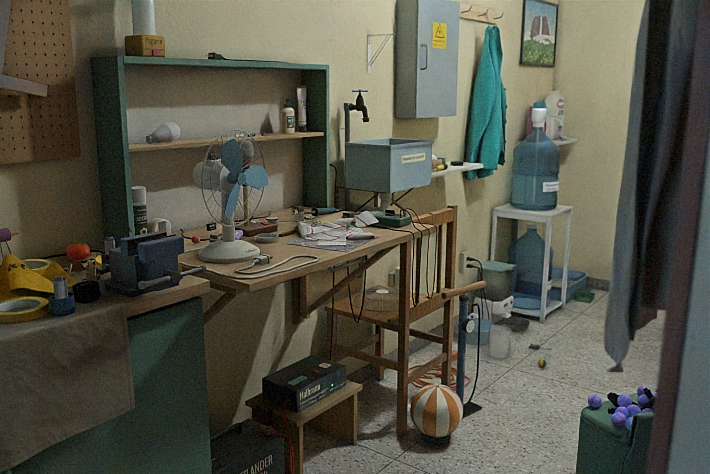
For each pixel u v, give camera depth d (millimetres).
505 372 3094
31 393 1199
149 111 1890
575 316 3857
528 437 2513
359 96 2518
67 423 1269
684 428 547
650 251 772
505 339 3503
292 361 2574
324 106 2334
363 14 2629
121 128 1694
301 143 2427
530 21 3886
